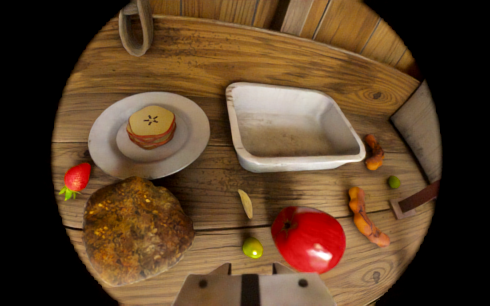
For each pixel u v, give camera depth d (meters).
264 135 0.325
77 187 0.187
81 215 0.186
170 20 0.226
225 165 0.274
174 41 0.253
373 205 0.290
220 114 0.338
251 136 0.316
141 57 0.265
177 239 0.176
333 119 0.343
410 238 0.264
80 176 0.188
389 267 0.227
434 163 0.337
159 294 0.163
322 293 0.089
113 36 0.225
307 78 0.342
